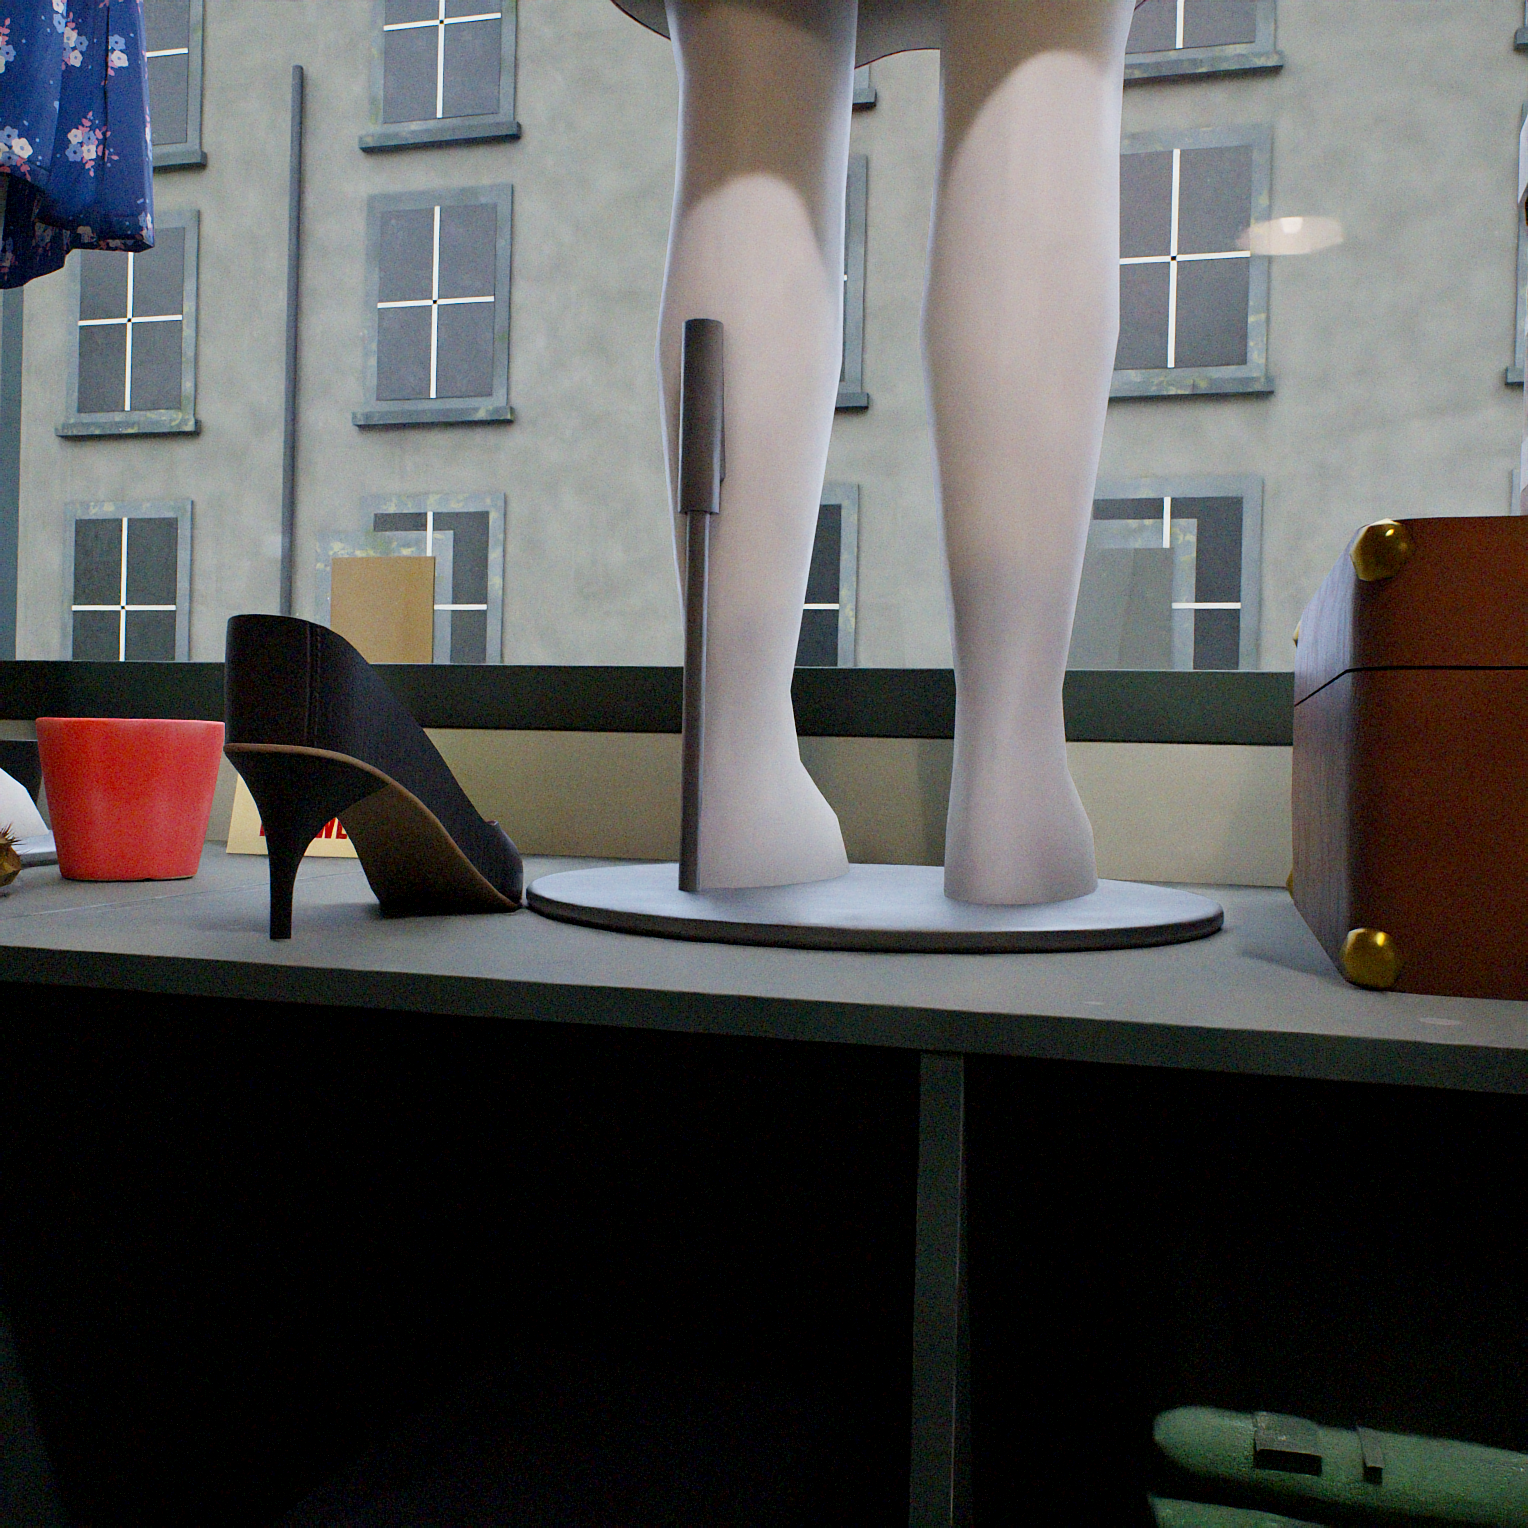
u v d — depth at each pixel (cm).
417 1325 105.5
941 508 77.7
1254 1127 105.8
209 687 137.6
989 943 64.2
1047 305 73.5
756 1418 85.0
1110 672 116.9
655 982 54.0
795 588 82.6
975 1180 54.5
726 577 80.6
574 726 128.3
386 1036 100.1
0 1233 66.5
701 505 77.2
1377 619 56.4
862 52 94.8
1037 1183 89.0
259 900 79.1
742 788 81.2
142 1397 76.3
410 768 68.2
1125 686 116.6
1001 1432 68.5
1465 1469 49.2
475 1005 54.4
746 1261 115.4
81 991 71.1
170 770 87.5
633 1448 81.4
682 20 83.2
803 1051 114.2
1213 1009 51.1
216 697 137.4
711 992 52.2
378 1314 100.0
